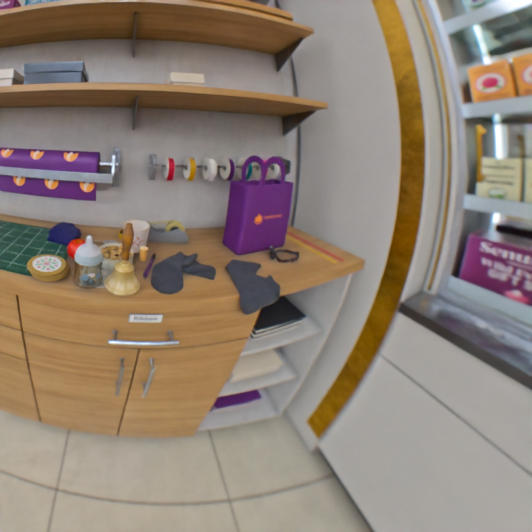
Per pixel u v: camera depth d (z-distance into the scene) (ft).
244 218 1.536
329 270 0.887
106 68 2.570
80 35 2.508
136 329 1.102
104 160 2.521
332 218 1.447
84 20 2.155
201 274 1.315
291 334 1.035
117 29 2.324
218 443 0.799
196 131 2.390
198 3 1.687
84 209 2.525
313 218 1.757
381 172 0.906
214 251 1.678
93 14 2.032
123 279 1.213
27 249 1.731
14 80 2.111
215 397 0.930
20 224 2.335
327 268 0.920
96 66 2.588
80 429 1.067
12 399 1.188
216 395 0.932
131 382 1.077
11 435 0.996
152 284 1.260
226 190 2.300
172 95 1.812
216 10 1.684
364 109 1.115
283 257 1.294
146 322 1.092
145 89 1.724
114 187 2.490
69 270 1.427
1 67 2.773
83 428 1.064
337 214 1.385
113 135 2.521
